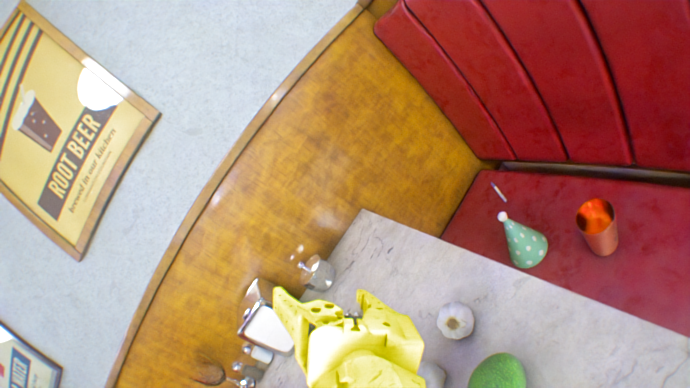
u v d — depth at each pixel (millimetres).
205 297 646
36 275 447
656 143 348
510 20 408
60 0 365
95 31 440
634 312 327
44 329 459
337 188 746
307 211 723
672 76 242
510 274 315
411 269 471
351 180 758
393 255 536
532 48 426
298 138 686
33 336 439
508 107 610
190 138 598
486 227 749
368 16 702
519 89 537
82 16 411
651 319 294
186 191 613
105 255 540
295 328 162
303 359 160
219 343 673
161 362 609
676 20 180
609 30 281
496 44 480
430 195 867
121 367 550
